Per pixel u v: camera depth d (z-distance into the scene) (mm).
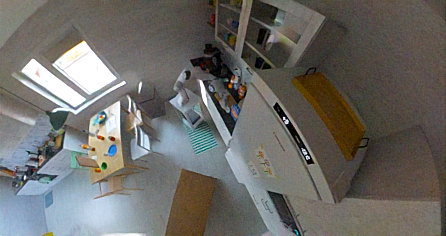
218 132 2281
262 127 500
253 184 1060
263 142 551
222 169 2059
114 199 1561
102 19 465
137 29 828
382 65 219
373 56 237
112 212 1466
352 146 317
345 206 270
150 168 1887
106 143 1220
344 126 343
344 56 372
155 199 1725
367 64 284
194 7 911
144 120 2176
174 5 786
